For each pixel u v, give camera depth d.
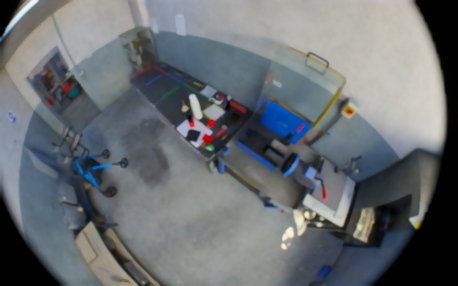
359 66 0.459
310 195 0.893
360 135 0.665
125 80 2.842
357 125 0.661
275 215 1.407
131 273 0.536
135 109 2.655
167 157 1.998
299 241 1.073
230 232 1.308
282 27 0.716
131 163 1.895
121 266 0.507
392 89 0.291
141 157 1.976
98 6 1.199
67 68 3.376
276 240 1.161
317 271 0.577
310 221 1.123
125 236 1.104
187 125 1.445
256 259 1.005
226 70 1.421
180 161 1.963
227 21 0.972
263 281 0.721
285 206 0.889
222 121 1.474
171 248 1.118
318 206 0.812
